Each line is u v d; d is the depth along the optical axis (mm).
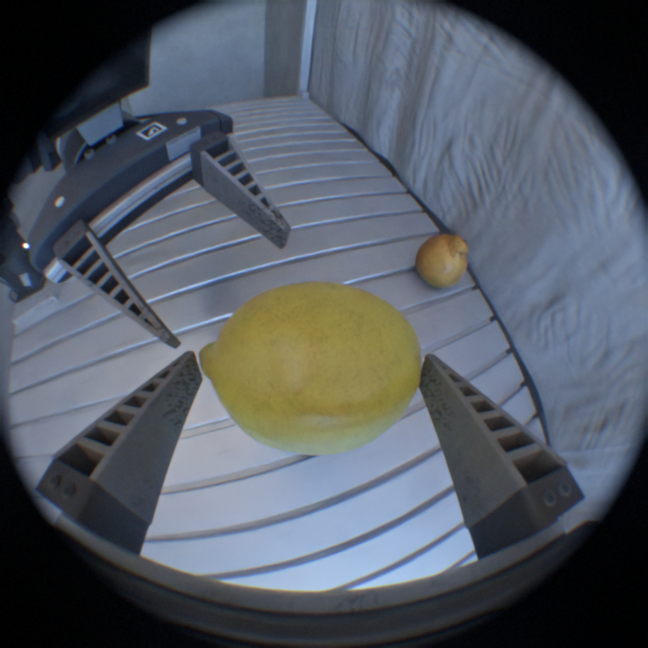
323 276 303
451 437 71
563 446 209
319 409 71
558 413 228
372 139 452
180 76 935
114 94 55
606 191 106
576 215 151
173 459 195
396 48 251
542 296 232
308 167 415
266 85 1228
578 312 185
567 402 214
